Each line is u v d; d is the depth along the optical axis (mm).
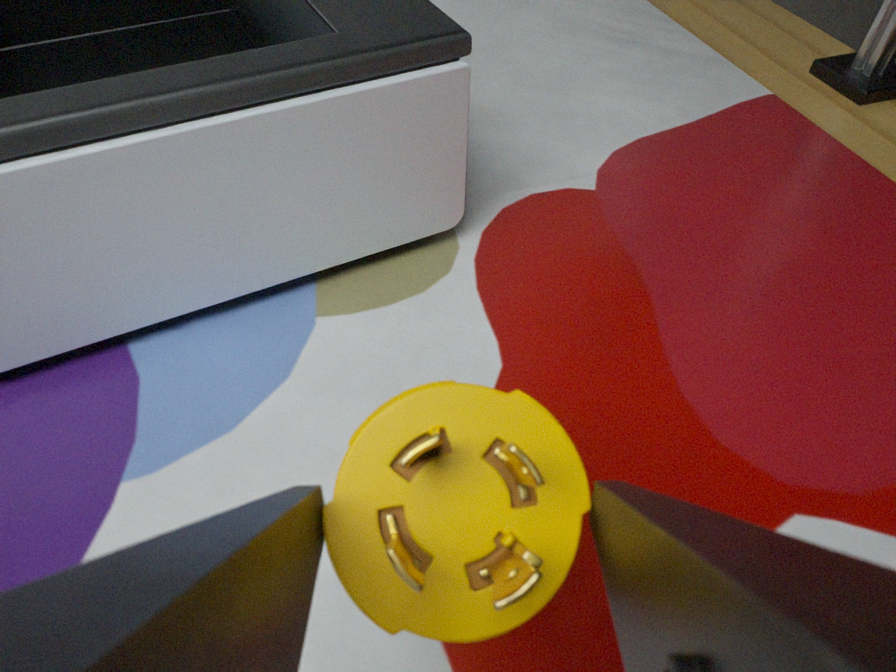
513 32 574
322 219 320
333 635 230
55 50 459
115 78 256
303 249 328
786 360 319
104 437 285
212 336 326
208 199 283
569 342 326
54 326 291
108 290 291
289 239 319
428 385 132
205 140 264
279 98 272
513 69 526
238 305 341
